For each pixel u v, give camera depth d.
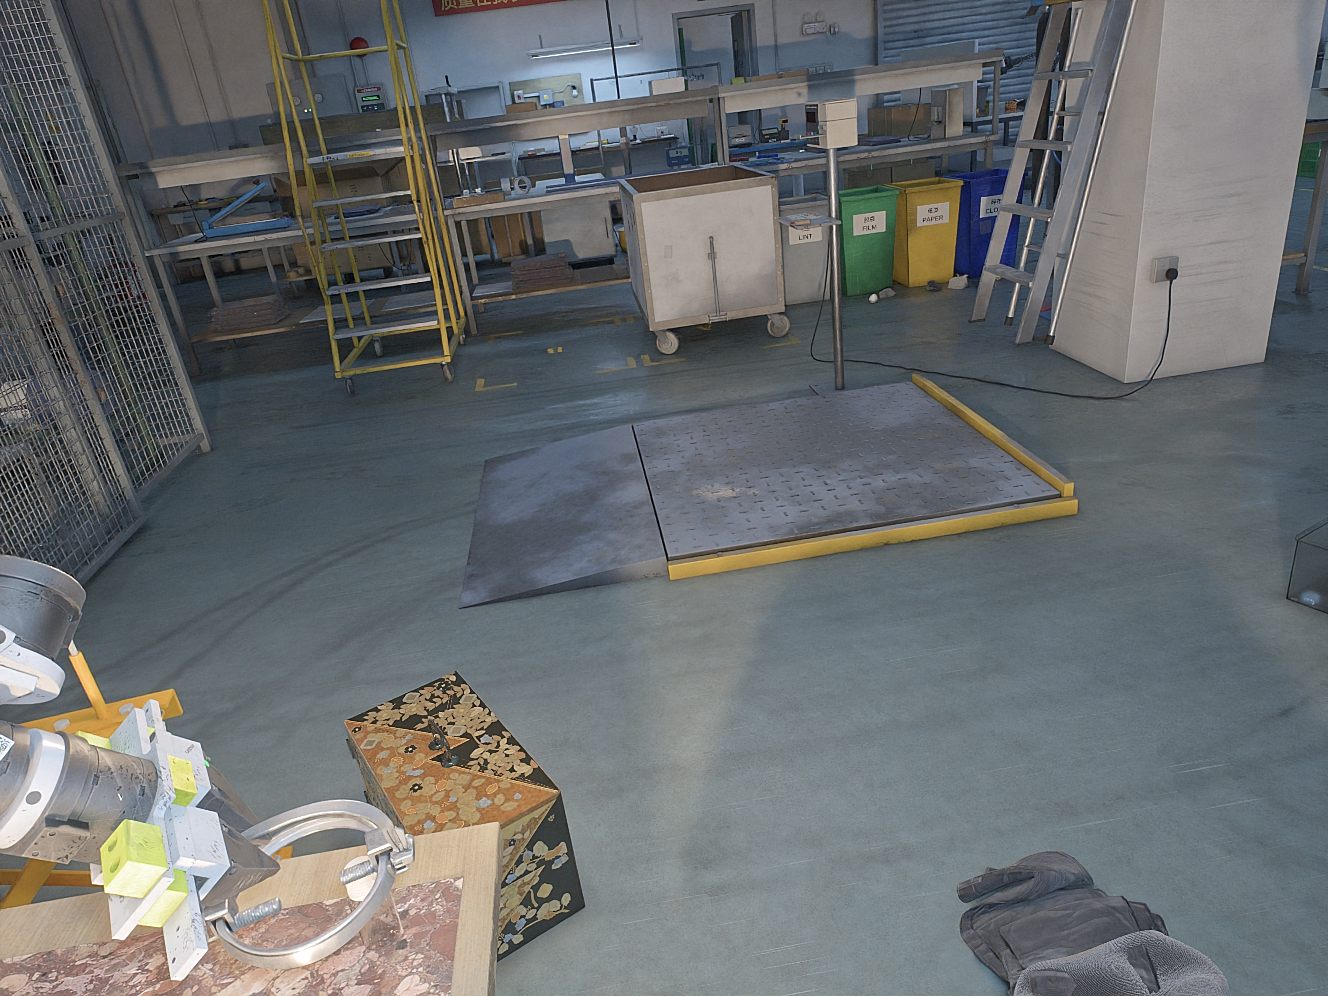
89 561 3.193
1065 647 2.065
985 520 2.610
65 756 0.451
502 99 9.680
